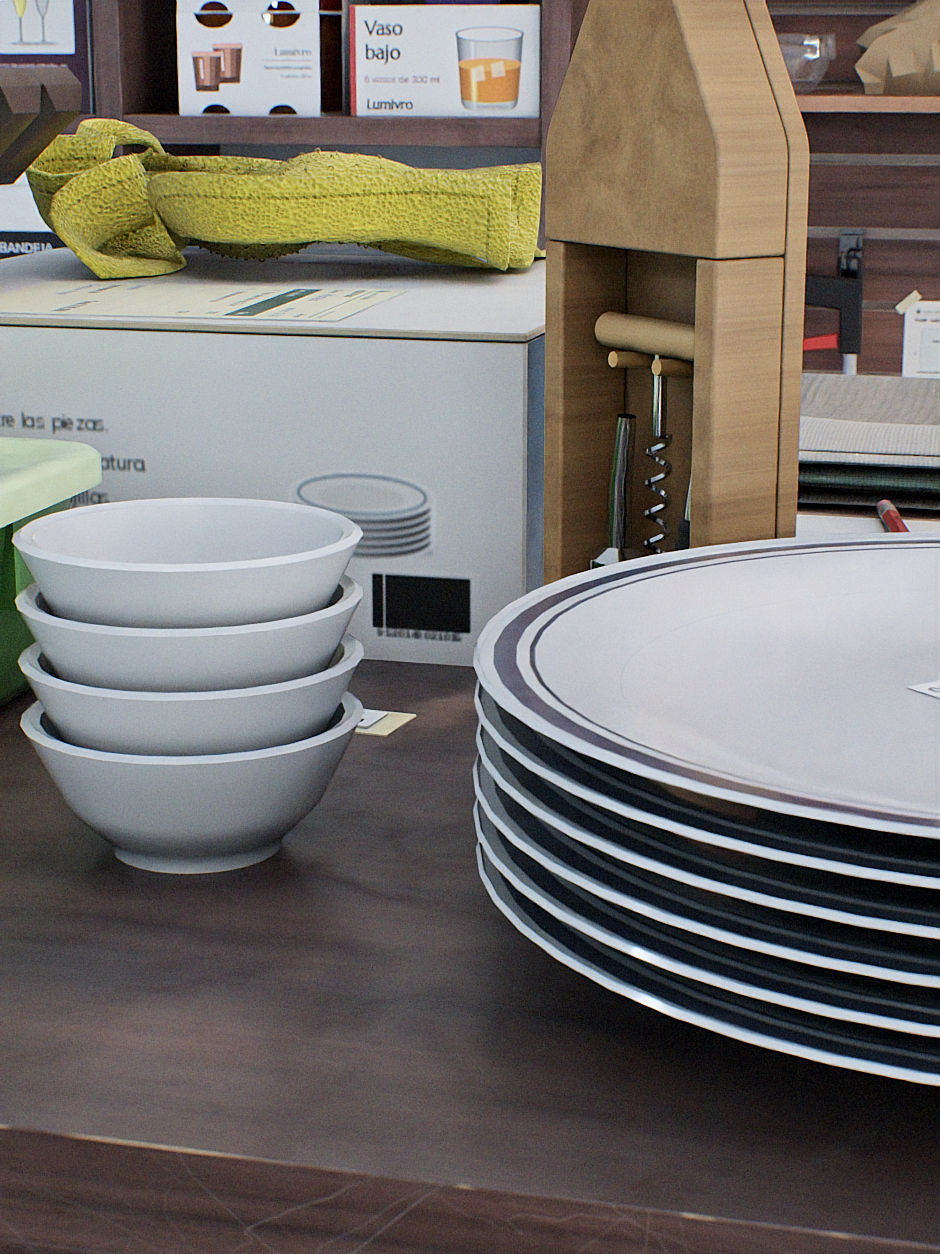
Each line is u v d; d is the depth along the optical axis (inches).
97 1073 18.93
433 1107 18.33
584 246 28.48
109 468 32.01
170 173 36.06
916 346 120.20
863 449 42.18
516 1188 17.03
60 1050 19.37
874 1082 18.76
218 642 22.09
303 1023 19.90
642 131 26.66
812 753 19.94
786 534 27.26
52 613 23.30
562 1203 16.90
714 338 26.09
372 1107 18.33
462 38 110.27
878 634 23.93
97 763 22.48
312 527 24.46
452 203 36.19
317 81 112.59
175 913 22.41
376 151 125.78
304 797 23.35
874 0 116.75
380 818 25.16
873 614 24.29
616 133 27.08
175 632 22.01
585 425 29.05
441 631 31.29
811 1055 17.04
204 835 22.94
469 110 111.00
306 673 23.06
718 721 20.88
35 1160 18.03
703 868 17.73
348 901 22.73
